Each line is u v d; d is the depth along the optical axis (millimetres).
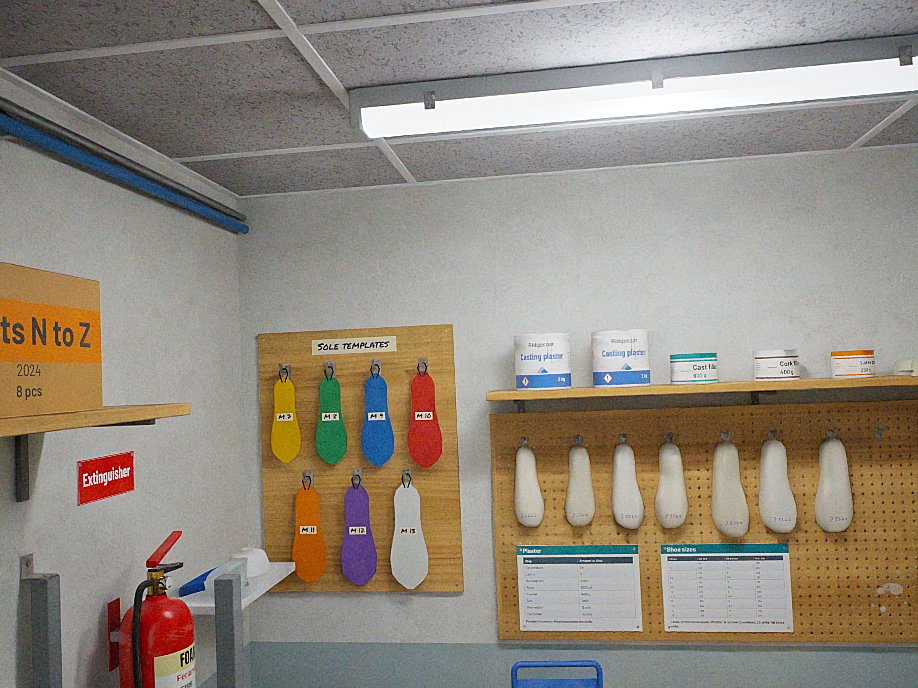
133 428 1711
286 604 2262
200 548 1995
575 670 2138
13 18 1148
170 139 1744
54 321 1056
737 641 2078
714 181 2122
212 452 2088
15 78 1355
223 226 2224
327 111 1604
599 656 2129
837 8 1229
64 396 1070
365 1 1141
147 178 1820
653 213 2143
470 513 2192
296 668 2252
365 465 2228
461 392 2206
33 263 1409
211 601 1775
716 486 2048
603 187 2165
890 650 2023
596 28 1265
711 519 2078
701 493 2084
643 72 1401
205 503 2034
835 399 2060
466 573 2189
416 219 2239
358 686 2224
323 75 1401
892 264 2049
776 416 2062
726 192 2116
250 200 2314
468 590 2187
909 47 1334
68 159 1526
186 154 1862
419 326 2217
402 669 2207
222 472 2143
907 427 2033
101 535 1576
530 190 2194
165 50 1280
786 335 2083
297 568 2216
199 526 1995
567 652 2142
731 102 1421
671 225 2135
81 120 1574
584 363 2158
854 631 2018
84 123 1584
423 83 1459
